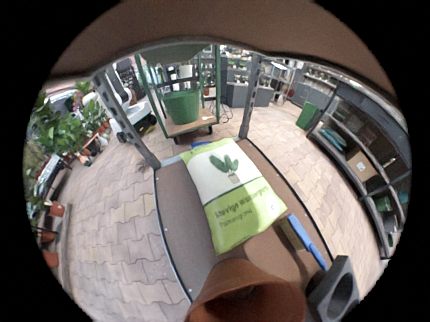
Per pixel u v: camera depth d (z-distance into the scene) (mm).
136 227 388
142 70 211
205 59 2130
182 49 290
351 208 342
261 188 250
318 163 676
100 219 354
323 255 145
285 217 249
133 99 2282
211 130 798
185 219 278
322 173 602
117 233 337
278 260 185
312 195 491
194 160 320
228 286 69
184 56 444
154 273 252
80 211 321
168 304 149
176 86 2422
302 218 256
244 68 951
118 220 388
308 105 799
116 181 563
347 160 506
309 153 758
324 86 1134
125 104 640
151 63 385
